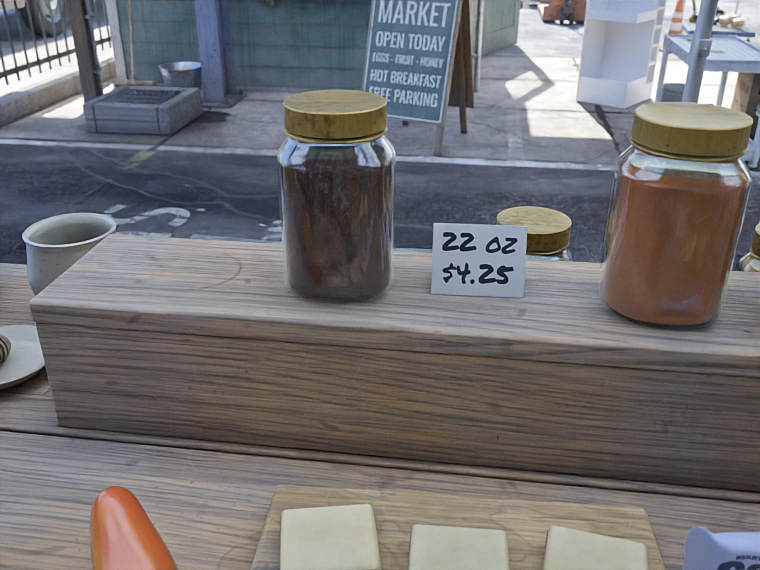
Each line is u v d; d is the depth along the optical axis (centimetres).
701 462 50.8
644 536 45.5
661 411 49.4
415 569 41.1
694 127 43.6
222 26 516.2
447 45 396.8
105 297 53.0
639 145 46.6
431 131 456.5
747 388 47.8
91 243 69.0
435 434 52.9
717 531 48.1
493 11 677.2
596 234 313.0
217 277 55.9
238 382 53.3
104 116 447.9
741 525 48.6
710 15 147.2
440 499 48.4
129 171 386.9
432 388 51.2
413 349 49.8
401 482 52.2
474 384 50.5
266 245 61.2
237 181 373.0
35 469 53.4
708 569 41.2
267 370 52.5
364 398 52.4
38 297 53.0
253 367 52.5
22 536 47.7
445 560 41.6
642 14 485.0
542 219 63.8
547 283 55.1
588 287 54.5
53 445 55.7
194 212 335.1
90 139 440.4
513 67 638.8
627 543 42.8
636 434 50.5
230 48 522.2
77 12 445.0
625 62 525.6
